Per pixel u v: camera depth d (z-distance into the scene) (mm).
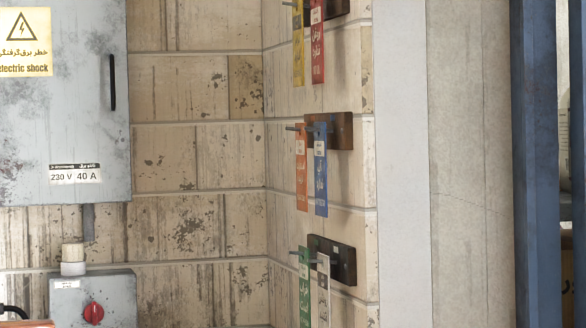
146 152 2607
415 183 1948
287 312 2498
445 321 1964
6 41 2414
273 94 2559
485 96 1968
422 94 1946
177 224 2625
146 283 2615
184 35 2618
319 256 2063
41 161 2434
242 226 2655
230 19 2637
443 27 1951
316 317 2259
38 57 2427
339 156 2064
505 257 1982
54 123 2437
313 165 2243
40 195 2435
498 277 1981
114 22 2457
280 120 2502
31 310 2566
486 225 1975
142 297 2614
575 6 1923
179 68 2617
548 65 1946
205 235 2638
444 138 1956
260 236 2663
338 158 2071
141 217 2609
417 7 1941
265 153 2761
